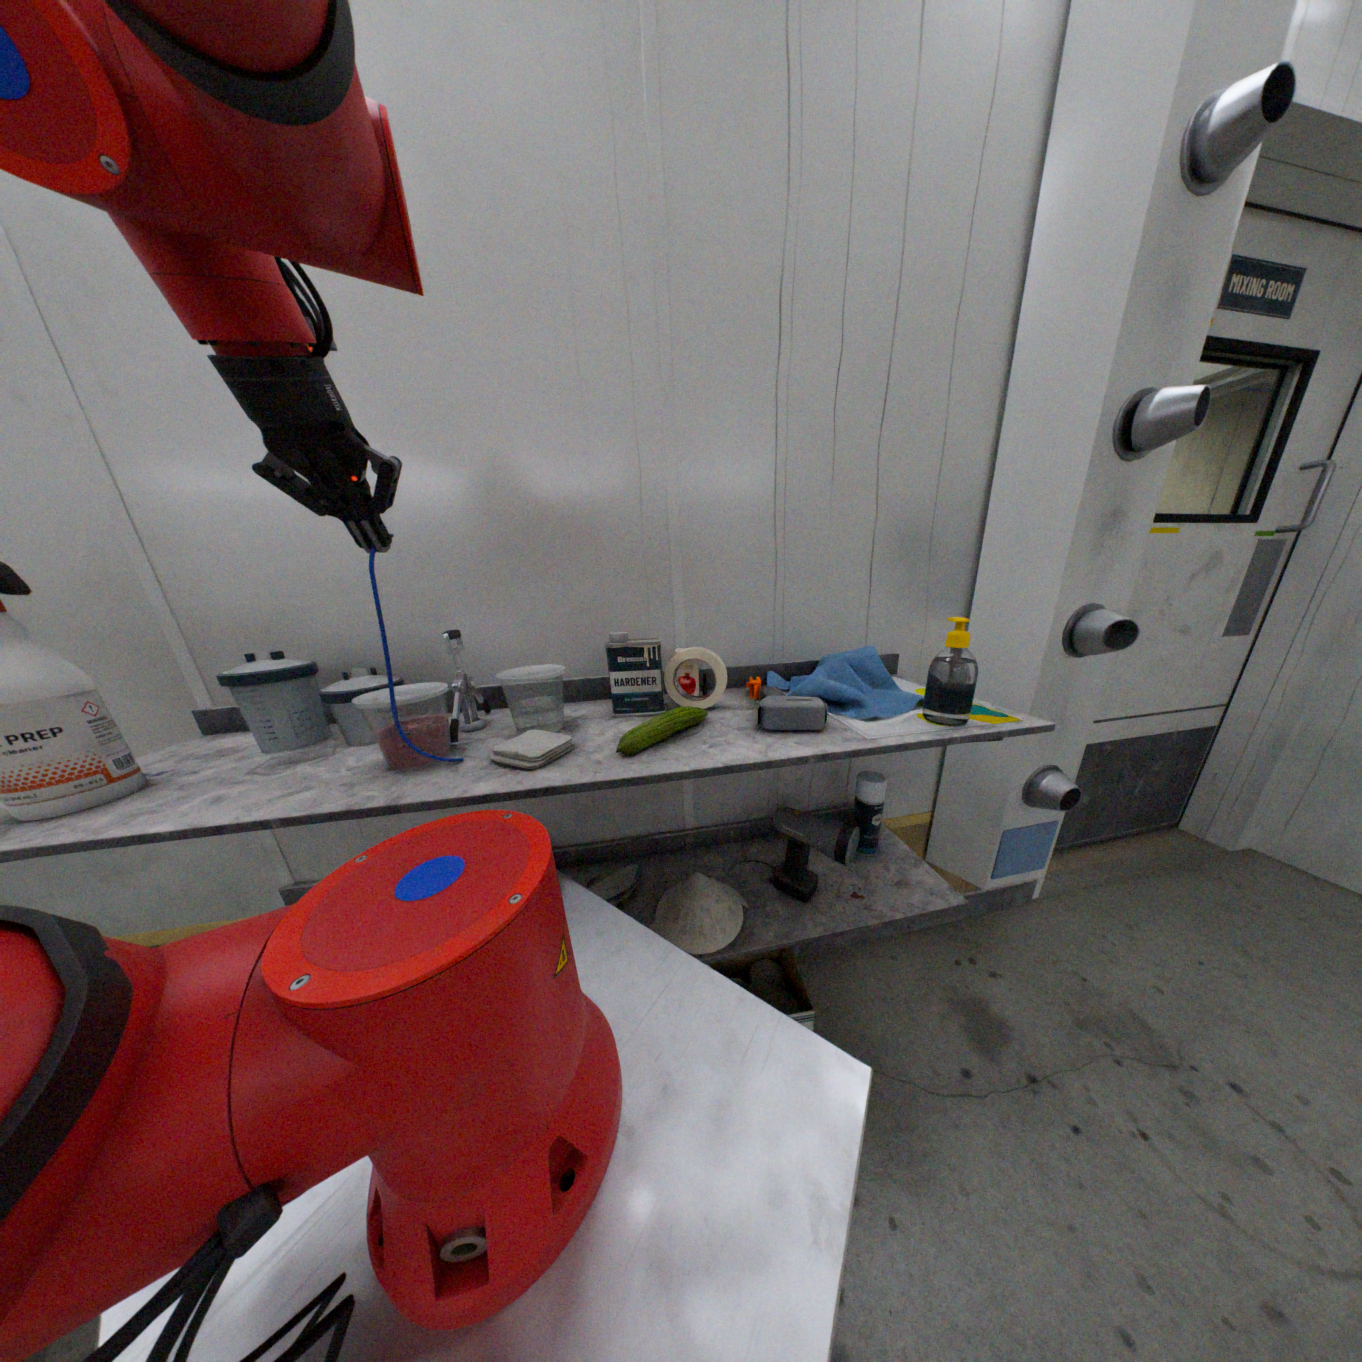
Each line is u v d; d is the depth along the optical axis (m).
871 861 0.829
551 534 0.672
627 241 0.568
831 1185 0.204
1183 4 0.492
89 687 0.407
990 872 0.947
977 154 0.615
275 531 0.595
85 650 0.593
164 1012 0.123
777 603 0.787
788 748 0.489
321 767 0.487
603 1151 0.209
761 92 0.544
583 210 0.548
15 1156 0.086
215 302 0.247
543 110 0.508
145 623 0.598
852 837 0.635
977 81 0.585
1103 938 1.108
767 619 0.793
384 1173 0.157
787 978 0.978
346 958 0.136
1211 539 1.157
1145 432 0.623
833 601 0.808
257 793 0.424
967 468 0.775
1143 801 1.484
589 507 0.670
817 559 0.775
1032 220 0.659
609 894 0.735
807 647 0.829
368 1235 0.178
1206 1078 0.783
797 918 0.694
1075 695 0.821
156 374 0.515
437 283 0.543
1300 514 1.195
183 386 0.524
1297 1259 0.565
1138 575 1.145
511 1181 0.172
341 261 0.218
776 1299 0.170
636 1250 0.185
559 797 0.827
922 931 1.167
